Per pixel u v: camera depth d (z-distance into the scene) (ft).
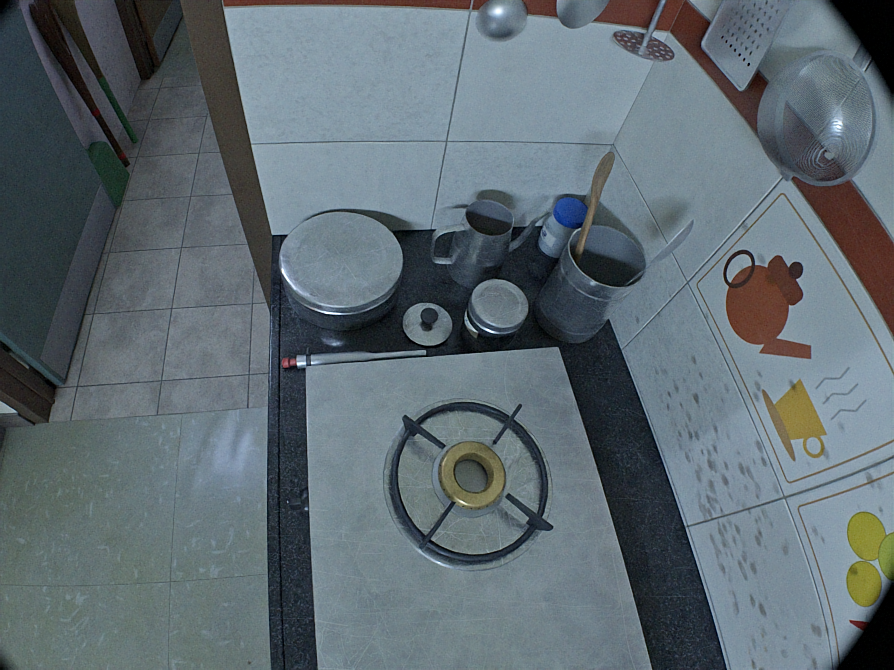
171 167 6.755
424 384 2.064
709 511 1.950
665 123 2.057
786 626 1.503
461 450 1.835
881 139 1.093
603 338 2.629
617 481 2.210
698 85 1.817
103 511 4.312
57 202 4.773
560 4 1.723
